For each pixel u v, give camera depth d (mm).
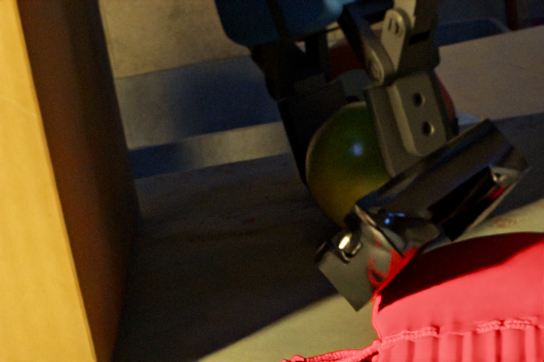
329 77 579
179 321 512
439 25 2263
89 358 443
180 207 658
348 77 616
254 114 2310
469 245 474
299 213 615
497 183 458
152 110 2301
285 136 1759
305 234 585
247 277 545
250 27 535
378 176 522
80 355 442
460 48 1111
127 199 614
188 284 550
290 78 568
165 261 583
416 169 445
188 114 2306
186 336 496
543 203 572
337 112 537
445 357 421
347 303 500
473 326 433
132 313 529
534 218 556
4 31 398
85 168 487
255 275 546
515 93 930
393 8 502
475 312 439
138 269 579
